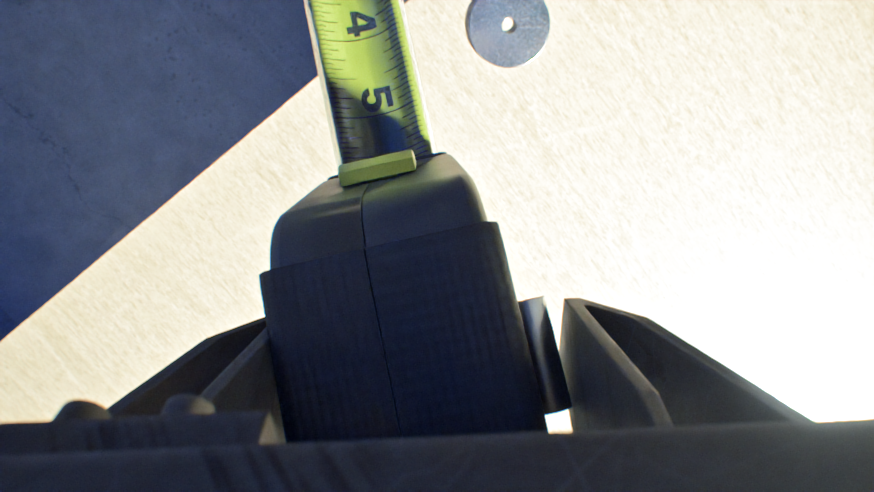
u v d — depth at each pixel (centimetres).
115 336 37.6
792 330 37.3
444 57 33.6
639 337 8.7
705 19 33.1
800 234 35.9
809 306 36.9
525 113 34.3
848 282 36.6
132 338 37.6
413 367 8.4
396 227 9.0
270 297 8.6
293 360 8.4
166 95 109.3
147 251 36.3
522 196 35.4
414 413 8.3
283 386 8.4
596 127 34.5
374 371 8.4
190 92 109.1
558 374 9.4
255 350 8.1
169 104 109.6
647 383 6.4
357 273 8.6
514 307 8.6
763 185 35.2
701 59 33.6
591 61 33.6
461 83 33.9
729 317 37.1
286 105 34.2
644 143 34.7
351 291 8.6
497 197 35.4
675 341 8.2
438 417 8.3
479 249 8.6
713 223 35.8
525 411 8.2
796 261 36.3
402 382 8.3
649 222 35.8
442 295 8.5
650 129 34.5
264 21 106.2
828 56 33.5
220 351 8.8
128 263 36.5
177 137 111.0
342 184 11.8
